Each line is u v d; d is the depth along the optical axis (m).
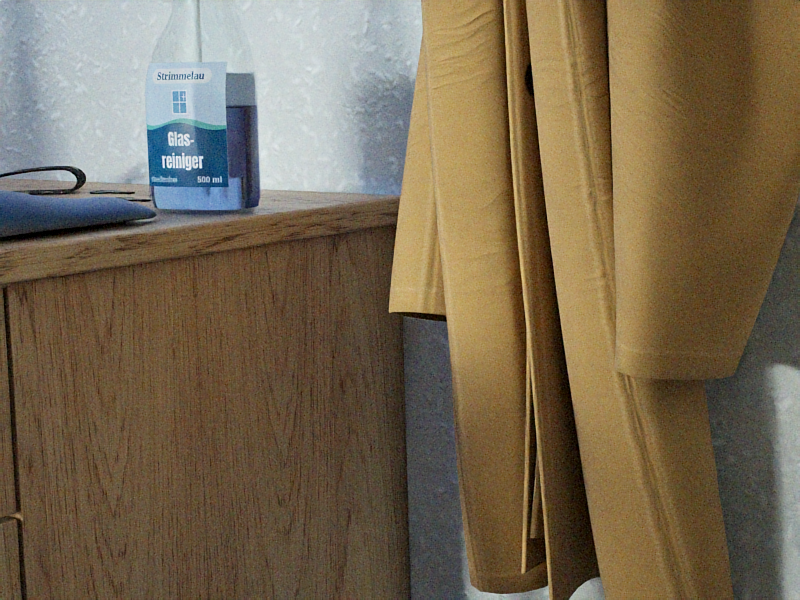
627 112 1.048
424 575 1.384
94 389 1.116
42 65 1.600
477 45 1.109
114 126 1.548
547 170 1.097
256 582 1.249
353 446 1.324
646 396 1.100
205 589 1.209
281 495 1.264
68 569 1.110
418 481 1.375
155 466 1.163
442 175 1.139
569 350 1.120
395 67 1.334
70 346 1.098
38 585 1.092
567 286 1.105
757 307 1.100
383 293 1.339
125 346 1.134
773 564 1.182
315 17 1.380
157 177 1.236
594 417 1.117
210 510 1.207
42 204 1.095
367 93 1.356
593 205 1.075
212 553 1.212
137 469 1.150
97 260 1.097
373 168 1.362
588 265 1.087
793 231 1.139
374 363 1.336
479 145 1.123
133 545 1.153
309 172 1.406
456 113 1.123
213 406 1.202
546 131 1.088
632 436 1.106
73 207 1.117
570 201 1.084
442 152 1.135
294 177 1.417
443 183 1.140
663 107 1.039
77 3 1.558
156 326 1.154
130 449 1.144
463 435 1.183
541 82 1.081
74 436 1.106
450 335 1.169
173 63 1.214
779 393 1.161
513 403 1.167
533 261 1.122
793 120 1.079
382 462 1.353
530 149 1.116
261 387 1.239
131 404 1.142
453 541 1.360
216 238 1.178
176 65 1.213
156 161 1.235
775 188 1.079
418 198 1.173
